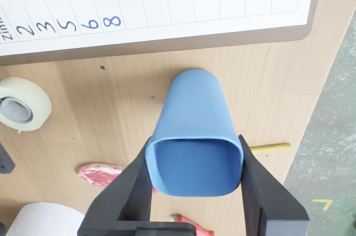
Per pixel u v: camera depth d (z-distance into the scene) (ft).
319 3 0.630
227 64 0.753
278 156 0.994
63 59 0.765
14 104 0.891
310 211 5.664
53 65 0.791
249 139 0.945
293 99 0.818
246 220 0.566
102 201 0.467
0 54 0.763
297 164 4.688
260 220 0.444
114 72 0.794
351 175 4.794
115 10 0.659
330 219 5.826
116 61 0.769
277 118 0.873
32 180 1.204
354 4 0.627
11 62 0.782
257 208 0.450
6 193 1.293
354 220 5.791
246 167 0.529
